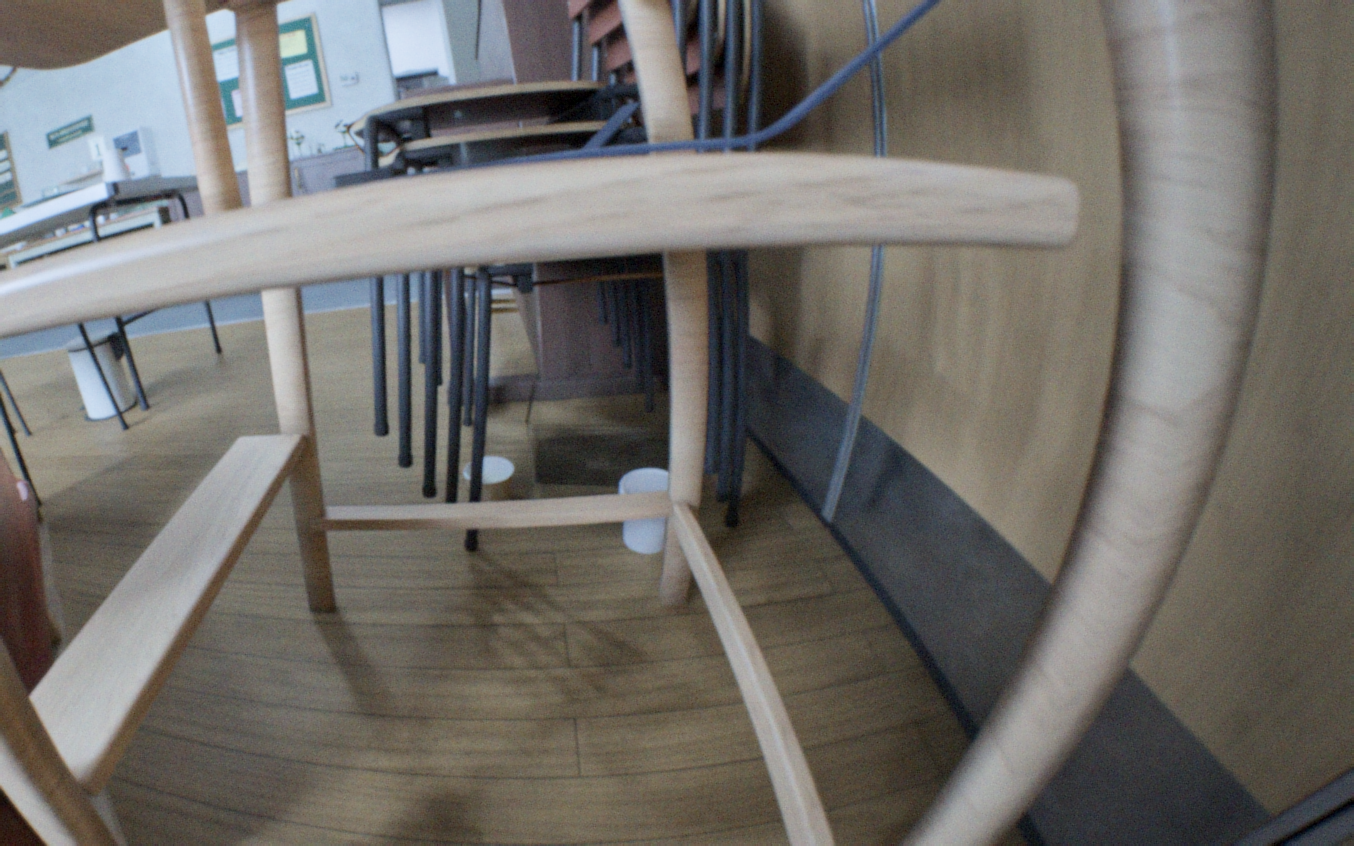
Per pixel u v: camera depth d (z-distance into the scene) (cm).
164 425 153.9
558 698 52.3
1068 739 5.5
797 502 70.4
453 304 66.4
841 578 53.6
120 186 135.5
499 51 114.3
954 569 33.6
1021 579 24.0
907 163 6.3
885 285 45.7
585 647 58.1
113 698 26.4
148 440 145.0
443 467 105.9
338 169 341.9
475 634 64.4
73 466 136.3
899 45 32.5
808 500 67.9
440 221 8.8
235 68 365.2
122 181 136.3
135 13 37.5
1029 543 23.7
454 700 55.3
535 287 118.5
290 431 58.1
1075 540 6.0
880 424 48.8
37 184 443.0
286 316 51.4
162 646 30.3
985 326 29.9
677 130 35.5
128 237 10.7
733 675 47.5
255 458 53.4
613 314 103.7
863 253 49.2
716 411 64.0
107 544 97.8
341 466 113.6
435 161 96.0
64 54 41.7
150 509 108.6
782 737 25.2
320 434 130.4
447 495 77.3
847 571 54.2
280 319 51.7
